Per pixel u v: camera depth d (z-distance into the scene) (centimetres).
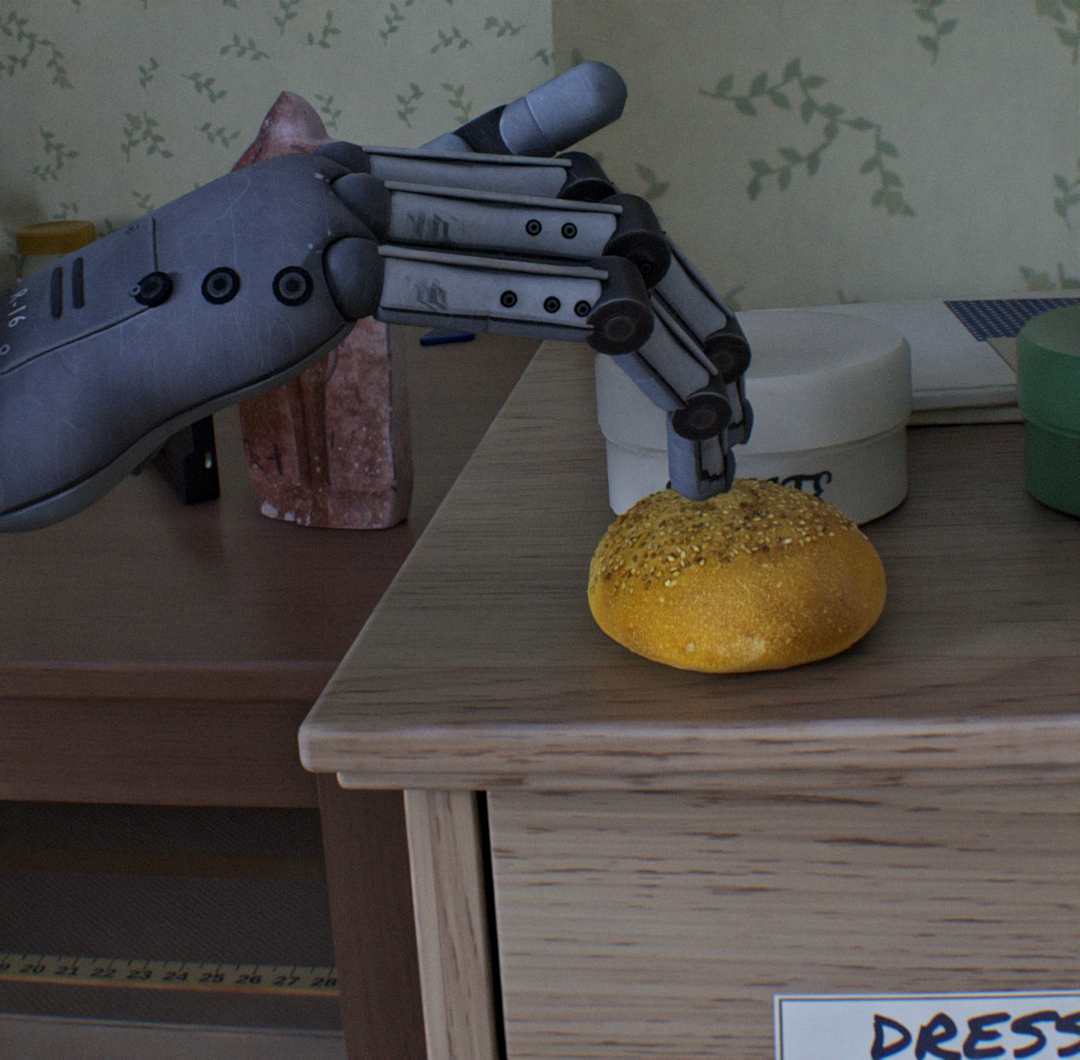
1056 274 88.2
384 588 109.5
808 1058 49.6
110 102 175.6
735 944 51.8
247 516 123.6
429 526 65.5
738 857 51.4
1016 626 53.2
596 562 54.1
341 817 106.4
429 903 52.9
